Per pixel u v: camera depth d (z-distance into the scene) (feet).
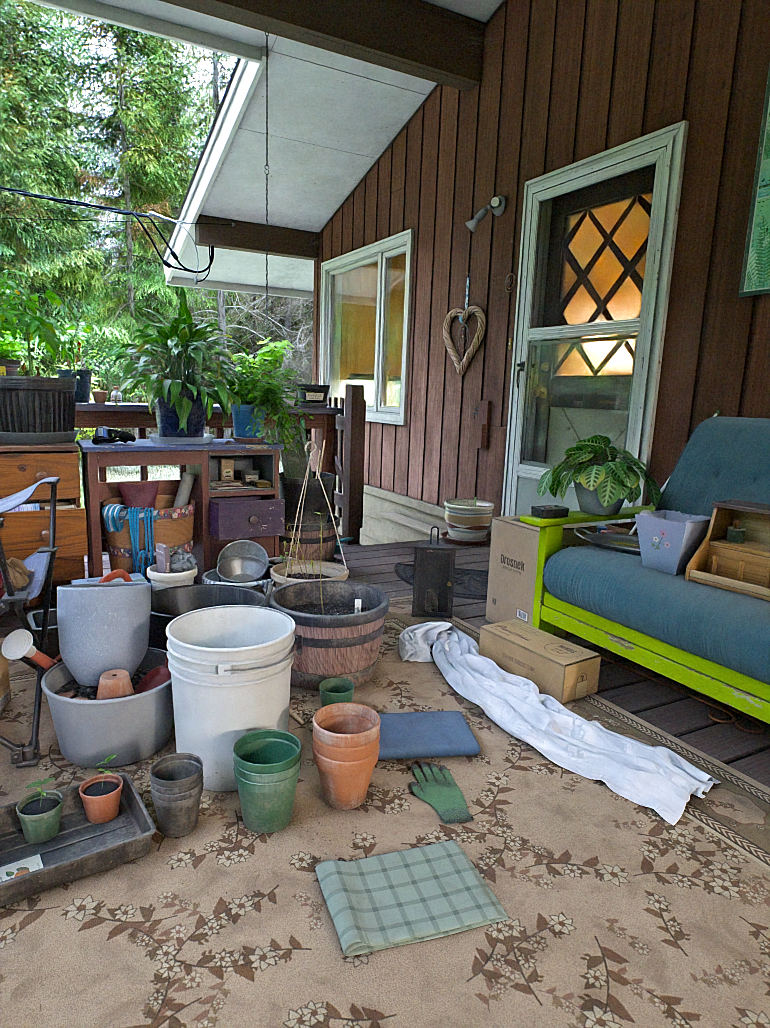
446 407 15.288
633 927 3.736
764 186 8.514
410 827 4.533
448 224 14.772
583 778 5.184
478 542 13.074
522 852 4.320
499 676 6.628
